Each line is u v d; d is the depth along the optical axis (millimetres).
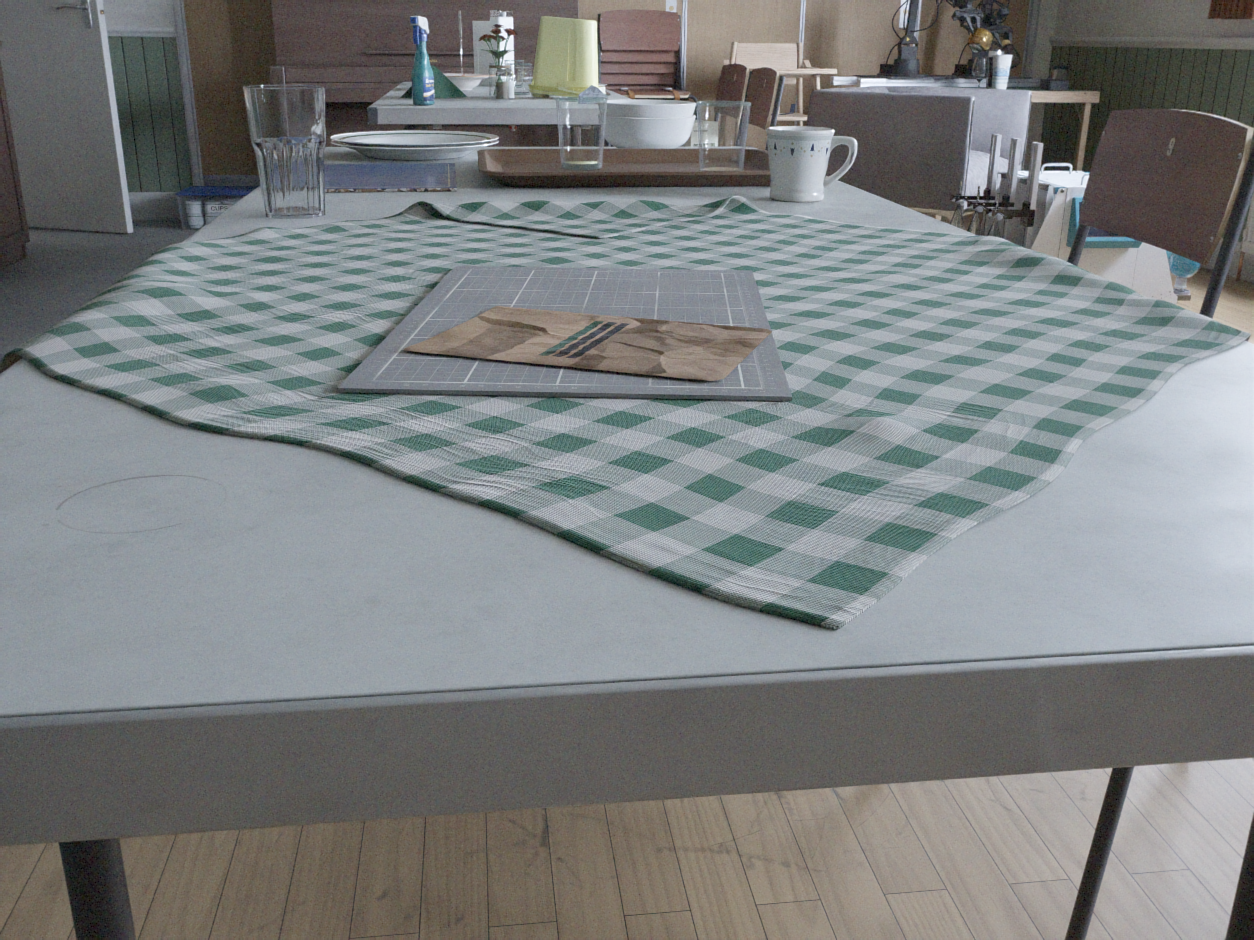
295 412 601
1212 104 5131
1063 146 6434
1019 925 1324
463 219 1219
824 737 369
